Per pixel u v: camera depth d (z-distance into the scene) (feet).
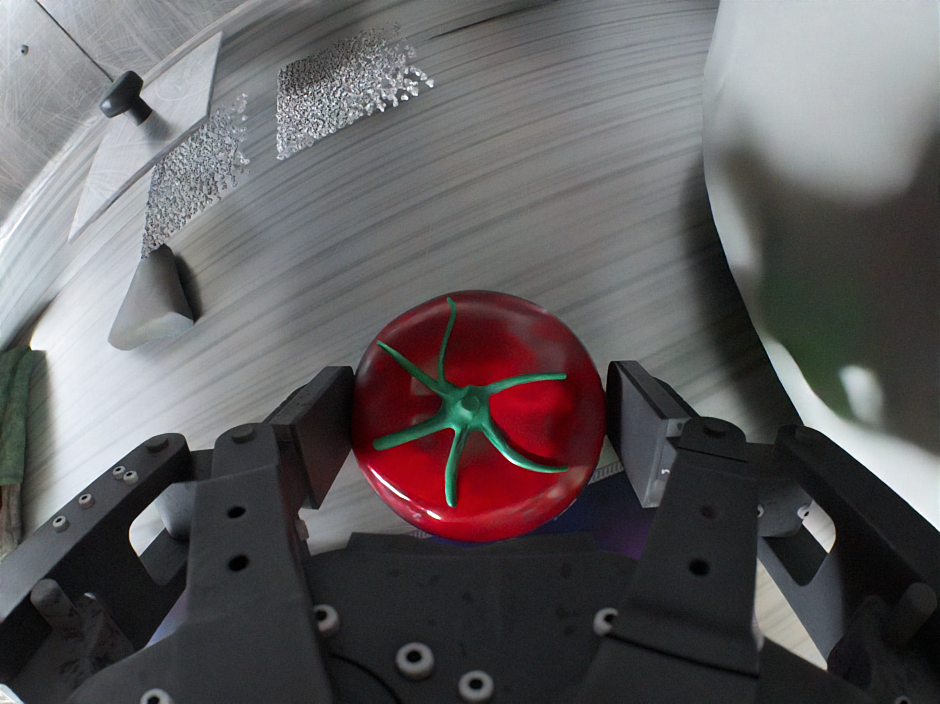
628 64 0.597
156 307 0.541
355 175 0.616
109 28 0.402
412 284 0.525
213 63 0.431
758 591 0.329
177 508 0.198
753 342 0.415
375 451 0.297
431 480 0.286
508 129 0.585
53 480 0.582
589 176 0.528
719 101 0.304
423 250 0.539
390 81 0.511
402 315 0.340
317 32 0.613
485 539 0.287
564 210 0.518
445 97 0.641
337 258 0.566
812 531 0.333
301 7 0.549
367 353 0.329
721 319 0.432
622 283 0.470
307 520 0.453
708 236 0.467
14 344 0.798
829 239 0.199
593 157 0.538
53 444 0.613
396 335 0.324
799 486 0.177
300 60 0.655
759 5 0.181
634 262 0.476
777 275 0.273
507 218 0.530
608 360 0.446
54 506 0.561
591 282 0.479
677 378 0.423
